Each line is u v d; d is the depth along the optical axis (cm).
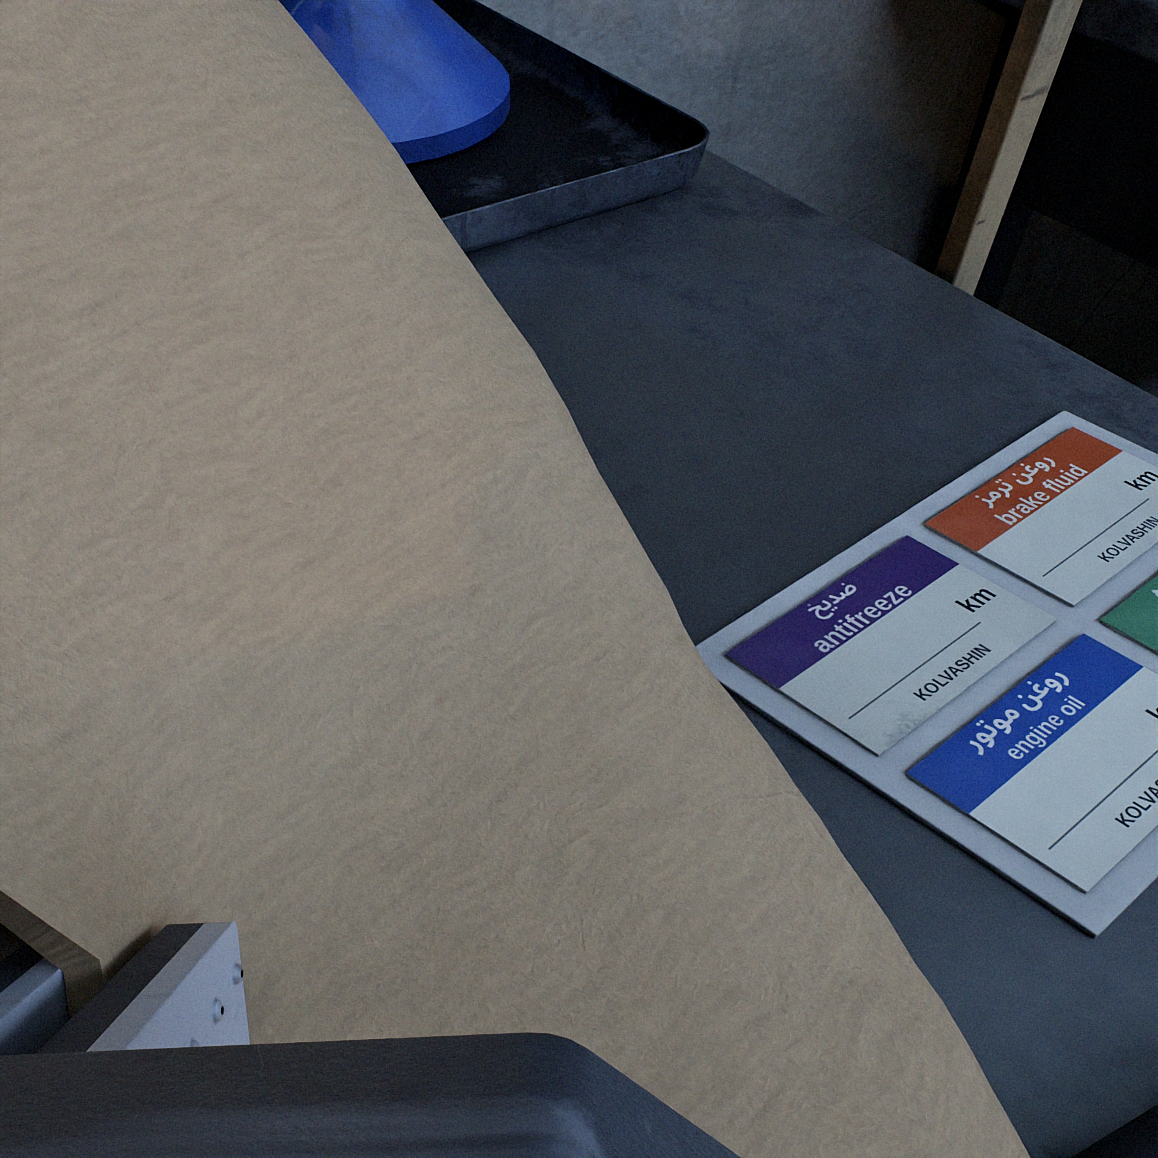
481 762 18.1
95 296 17.2
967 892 22.9
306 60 21.2
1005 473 30.8
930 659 26.5
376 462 18.9
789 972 17.4
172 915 15.6
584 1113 7.9
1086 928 22.3
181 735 16.4
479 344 20.8
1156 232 82.8
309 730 17.5
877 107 86.5
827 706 25.5
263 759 17.1
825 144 86.2
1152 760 24.8
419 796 17.7
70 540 16.0
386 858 17.3
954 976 21.7
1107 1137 18.4
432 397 19.7
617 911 17.4
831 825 23.8
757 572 28.5
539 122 43.0
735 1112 16.1
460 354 20.4
